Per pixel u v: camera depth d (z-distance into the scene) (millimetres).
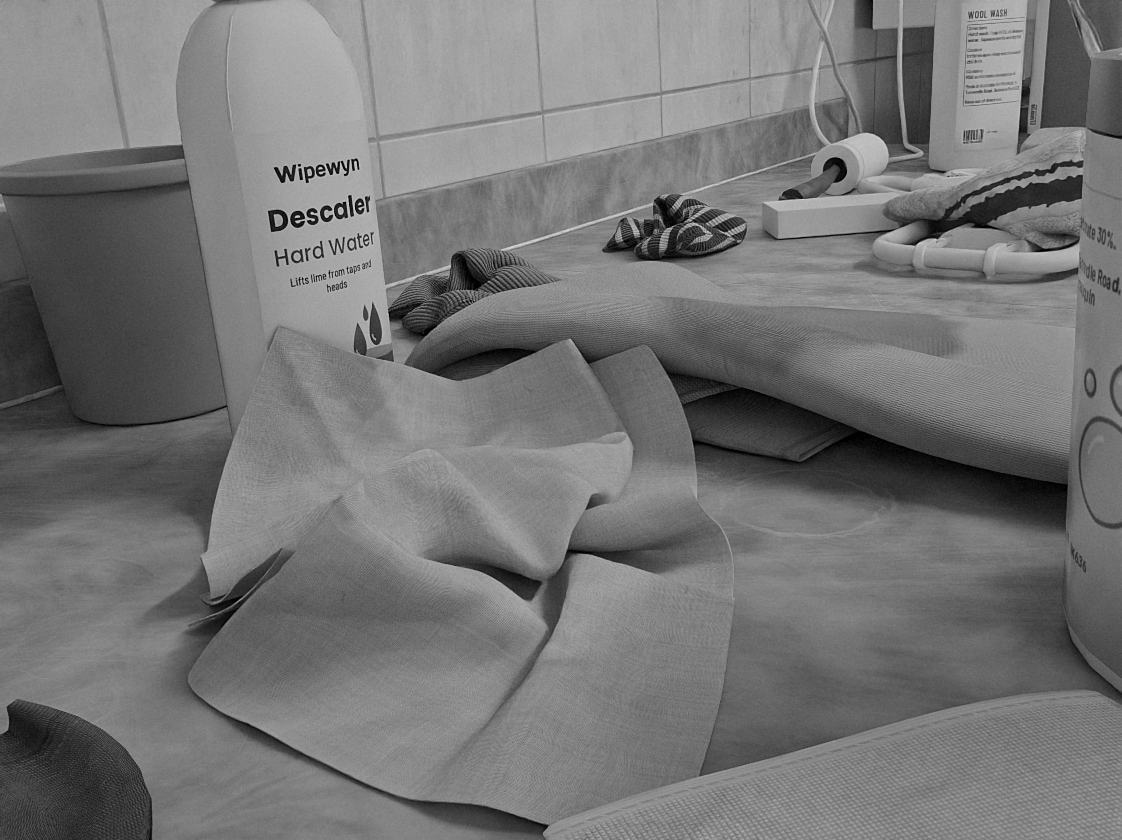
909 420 392
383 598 293
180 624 340
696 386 464
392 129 791
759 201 1059
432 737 275
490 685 295
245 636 298
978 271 697
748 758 261
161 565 381
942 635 306
